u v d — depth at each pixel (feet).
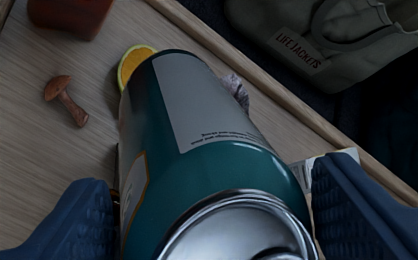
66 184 1.579
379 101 3.789
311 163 1.601
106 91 1.734
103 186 0.407
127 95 0.675
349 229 0.313
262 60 3.369
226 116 0.454
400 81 3.655
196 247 0.357
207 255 0.362
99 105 1.707
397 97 3.595
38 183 1.528
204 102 0.487
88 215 0.353
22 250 0.284
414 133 3.360
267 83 2.148
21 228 1.470
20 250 0.285
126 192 0.441
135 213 0.382
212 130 0.412
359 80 3.408
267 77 2.151
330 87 3.588
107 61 1.762
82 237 0.338
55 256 0.280
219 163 0.369
